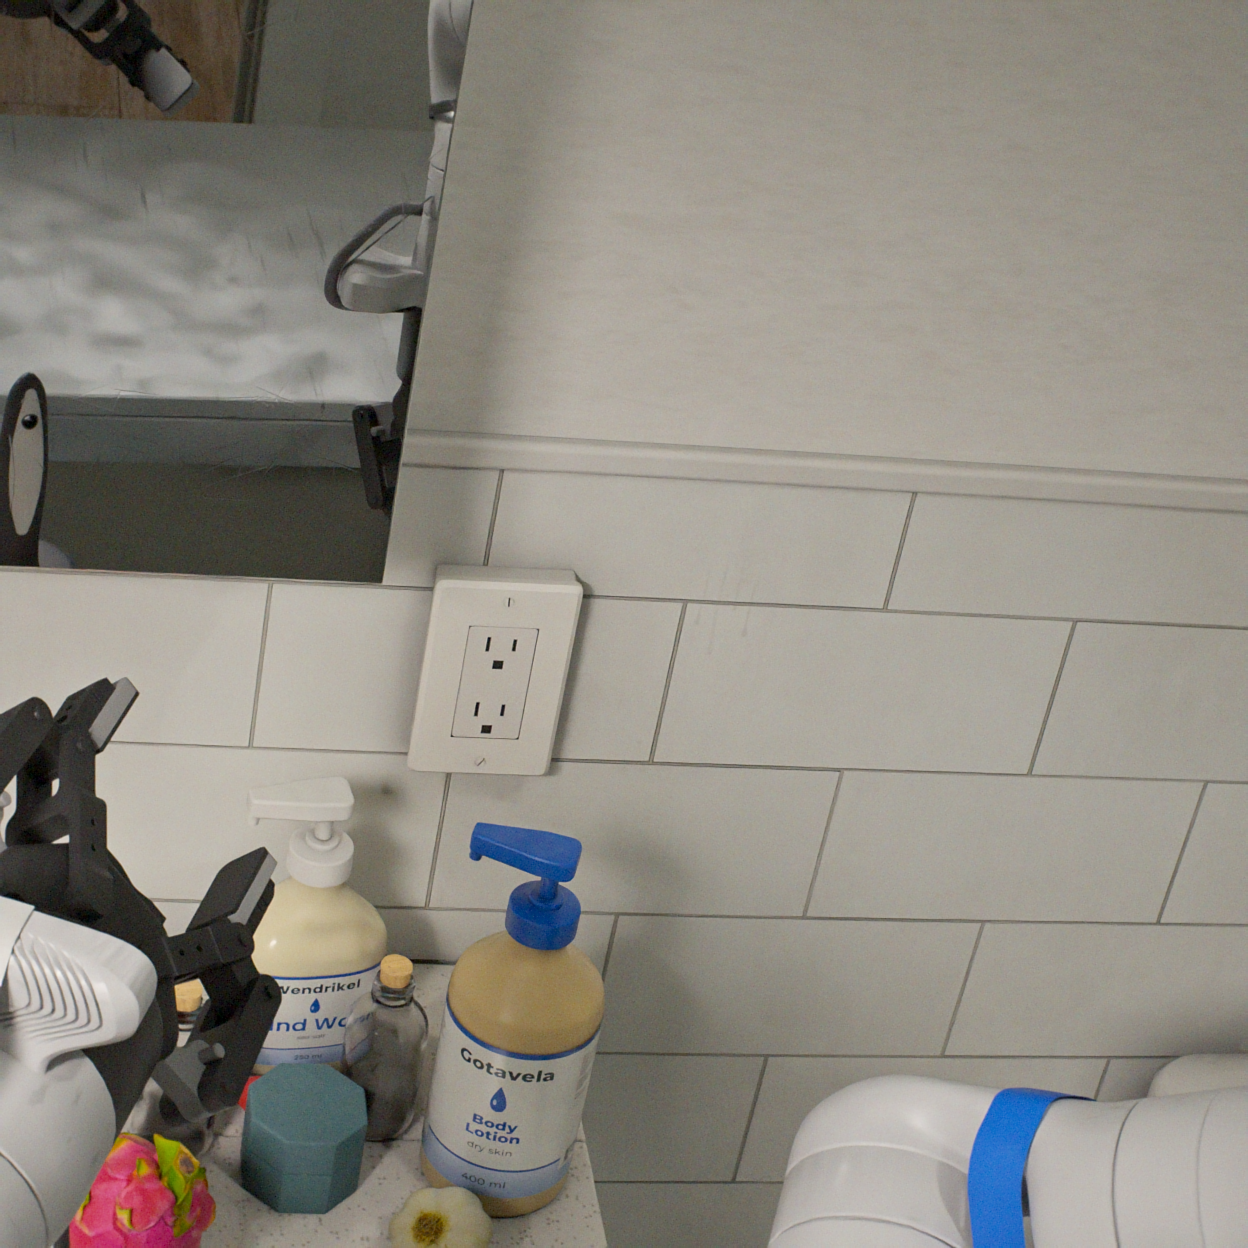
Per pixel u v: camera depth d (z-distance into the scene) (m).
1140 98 1.440
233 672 1.543
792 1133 1.791
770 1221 1.832
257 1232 1.492
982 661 1.610
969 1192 0.961
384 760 1.589
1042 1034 1.775
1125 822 1.690
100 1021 0.881
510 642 1.533
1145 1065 1.804
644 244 1.447
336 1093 1.509
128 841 1.595
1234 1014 1.791
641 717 1.598
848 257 1.467
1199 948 1.755
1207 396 1.544
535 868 1.432
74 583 1.498
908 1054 1.768
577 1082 1.489
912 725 1.628
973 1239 0.965
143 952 0.983
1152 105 1.443
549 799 1.620
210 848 1.605
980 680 1.617
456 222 1.425
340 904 1.537
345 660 1.549
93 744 1.016
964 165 1.447
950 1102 0.979
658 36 1.386
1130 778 1.672
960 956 1.729
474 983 1.466
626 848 1.647
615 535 1.530
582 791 1.620
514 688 1.550
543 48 1.381
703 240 1.450
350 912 1.541
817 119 1.422
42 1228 0.882
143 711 1.549
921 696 1.617
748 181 1.436
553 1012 1.458
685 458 1.507
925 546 1.562
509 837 1.437
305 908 1.530
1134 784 1.675
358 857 1.623
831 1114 0.998
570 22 1.375
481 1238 1.468
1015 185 1.457
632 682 1.584
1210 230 1.488
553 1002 1.459
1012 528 1.563
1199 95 1.443
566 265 1.447
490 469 1.497
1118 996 1.767
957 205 1.459
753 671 1.591
